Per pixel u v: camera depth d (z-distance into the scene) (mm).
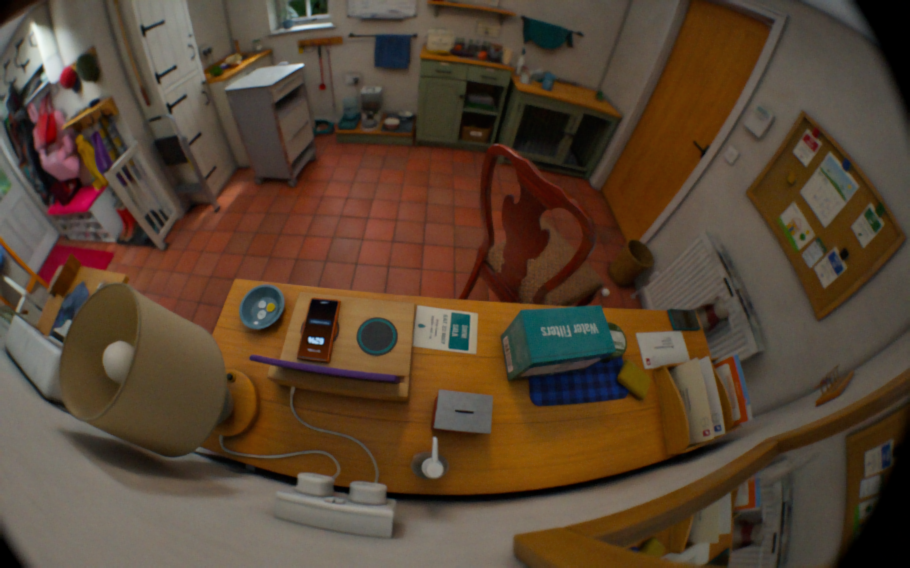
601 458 488
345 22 1850
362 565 157
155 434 216
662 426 522
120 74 845
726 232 1011
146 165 1331
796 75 355
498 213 2072
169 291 1454
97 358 237
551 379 597
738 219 923
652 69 1400
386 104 2563
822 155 354
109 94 843
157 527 95
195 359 299
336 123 2717
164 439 230
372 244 1807
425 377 587
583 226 585
